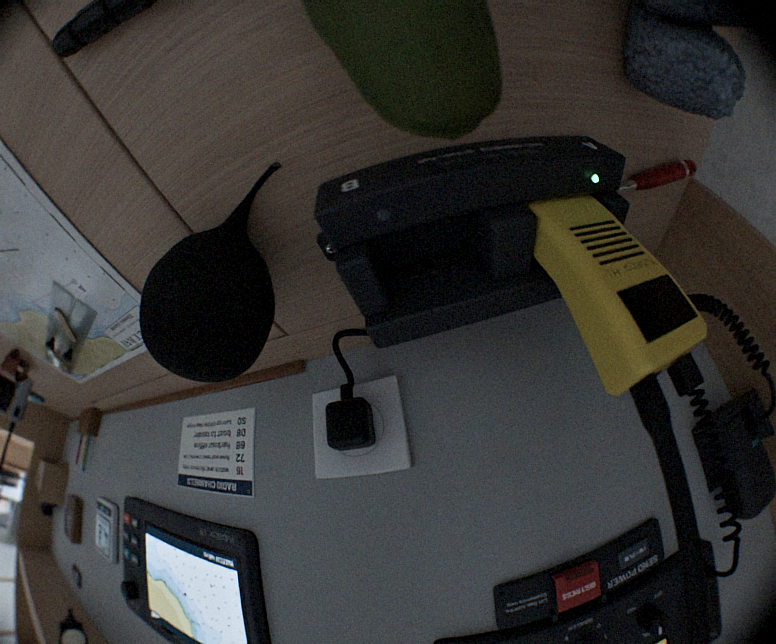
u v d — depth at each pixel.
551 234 0.101
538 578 0.101
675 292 0.056
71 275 0.123
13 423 0.189
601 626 0.050
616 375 0.069
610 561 0.082
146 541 0.184
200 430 0.277
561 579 0.088
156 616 0.117
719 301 0.075
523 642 0.069
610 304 0.071
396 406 0.216
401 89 0.056
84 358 0.224
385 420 0.212
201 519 0.207
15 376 0.174
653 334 0.056
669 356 0.051
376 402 0.224
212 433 0.269
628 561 0.072
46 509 0.246
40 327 0.154
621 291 0.069
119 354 0.229
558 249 0.098
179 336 0.098
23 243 0.077
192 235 0.111
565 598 0.077
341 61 0.053
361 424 0.192
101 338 0.198
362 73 0.055
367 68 0.052
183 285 0.097
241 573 0.151
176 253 0.102
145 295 0.096
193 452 0.262
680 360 0.054
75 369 0.245
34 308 0.130
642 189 0.106
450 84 0.051
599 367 0.082
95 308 0.162
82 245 0.108
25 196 0.055
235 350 0.118
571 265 0.091
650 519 0.084
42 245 0.089
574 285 0.092
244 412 0.271
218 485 0.228
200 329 0.102
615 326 0.068
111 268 0.135
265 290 0.131
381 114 0.072
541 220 0.105
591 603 0.071
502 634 0.083
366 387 0.234
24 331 0.148
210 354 0.108
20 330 0.144
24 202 0.057
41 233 0.082
